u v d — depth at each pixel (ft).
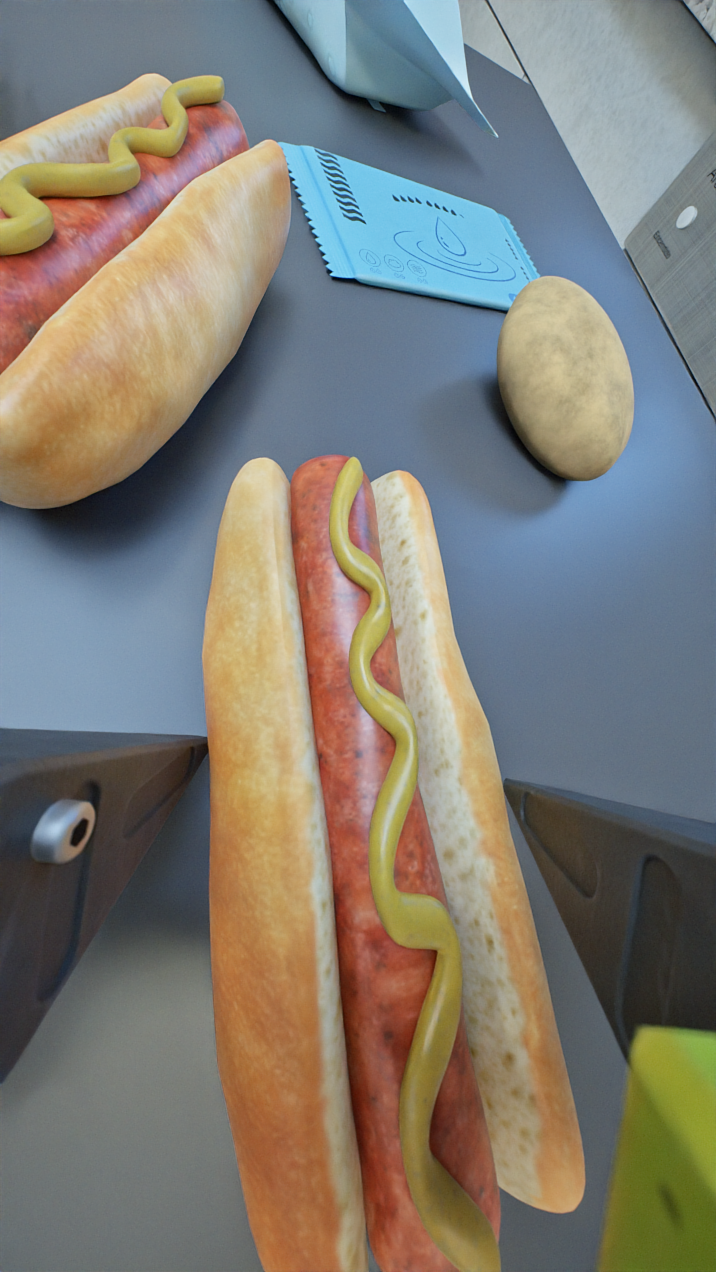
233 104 0.662
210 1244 0.254
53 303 0.277
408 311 0.657
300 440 0.488
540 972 0.237
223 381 0.473
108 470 0.303
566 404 0.558
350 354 0.571
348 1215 0.177
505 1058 0.223
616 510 0.697
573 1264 0.322
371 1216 0.190
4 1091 0.243
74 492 0.296
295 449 0.481
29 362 0.236
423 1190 0.172
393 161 0.804
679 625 0.658
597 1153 0.355
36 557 0.342
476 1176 0.190
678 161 1.474
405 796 0.228
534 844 0.250
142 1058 0.269
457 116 1.005
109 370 0.270
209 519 0.411
